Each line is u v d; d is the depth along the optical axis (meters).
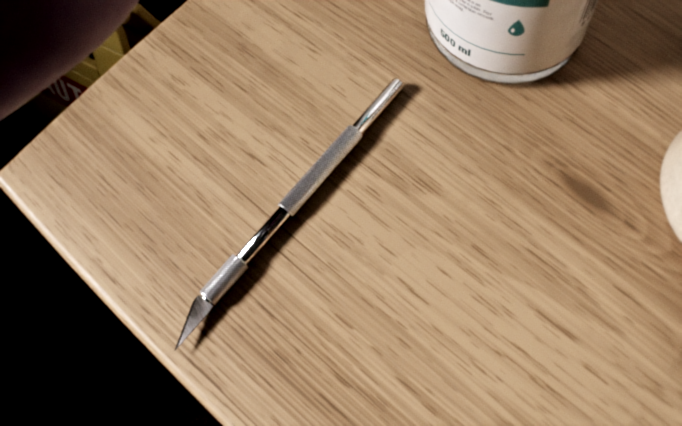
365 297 0.260
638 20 0.297
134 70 0.312
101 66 0.650
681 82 0.283
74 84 0.711
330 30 0.310
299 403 0.246
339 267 0.265
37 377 1.073
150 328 0.263
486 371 0.244
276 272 0.267
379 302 0.258
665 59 0.288
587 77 0.288
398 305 0.257
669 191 0.244
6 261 1.162
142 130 0.299
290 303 0.261
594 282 0.253
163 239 0.277
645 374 0.237
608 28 0.297
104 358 1.076
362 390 0.246
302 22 0.313
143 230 0.279
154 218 0.281
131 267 0.273
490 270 0.259
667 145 0.272
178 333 0.261
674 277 0.250
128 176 0.290
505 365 0.244
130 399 1.046
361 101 0.293
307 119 0.292
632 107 0.280
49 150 0.300
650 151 0.271
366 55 0.302
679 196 0.237
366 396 0.245
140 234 0.279
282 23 0.314
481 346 0.248
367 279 0.262
